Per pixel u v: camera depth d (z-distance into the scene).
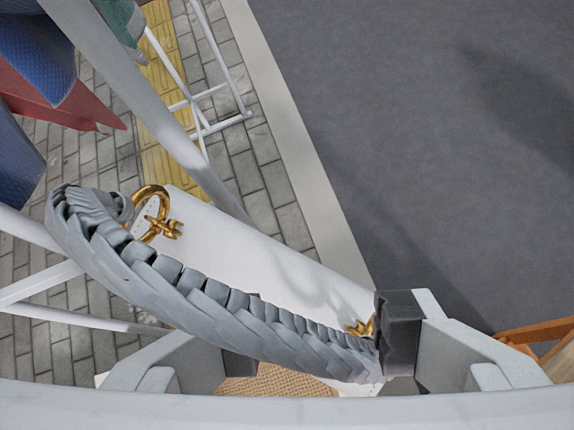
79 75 1.832
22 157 0.316
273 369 0.536
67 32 0.151
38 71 0.401
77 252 0.060
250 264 0.204
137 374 0.063
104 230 0.064
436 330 0.073
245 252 0.206
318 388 0.513
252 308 0.067
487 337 0.068
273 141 1.379
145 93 0.202
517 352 0.062
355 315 0.197
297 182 1.289
